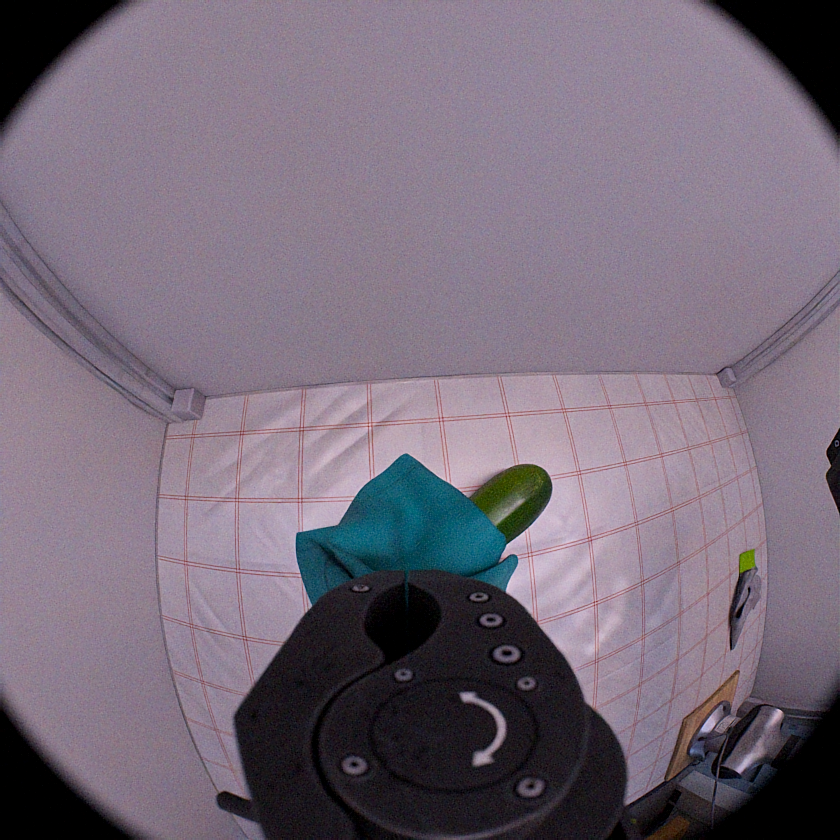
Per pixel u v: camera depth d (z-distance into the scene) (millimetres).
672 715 136
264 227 123
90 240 77
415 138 91
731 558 219
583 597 219
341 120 79
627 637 198
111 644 103
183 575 207
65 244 66
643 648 189
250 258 139
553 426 284
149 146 54
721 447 283
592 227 134
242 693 166
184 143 63
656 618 202
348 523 209
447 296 193
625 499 256
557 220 133
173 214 95
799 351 166
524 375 305
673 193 95
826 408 118
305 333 213
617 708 161
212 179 87
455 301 199
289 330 207
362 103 72
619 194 108
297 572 222
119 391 184
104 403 167
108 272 104
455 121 83
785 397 207
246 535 231
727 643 166
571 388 302
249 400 281
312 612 65
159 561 208
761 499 249
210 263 133
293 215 121
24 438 72
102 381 163
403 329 224
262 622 201
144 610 164
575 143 86
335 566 179
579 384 305
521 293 193
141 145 51
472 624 61
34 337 78
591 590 221
